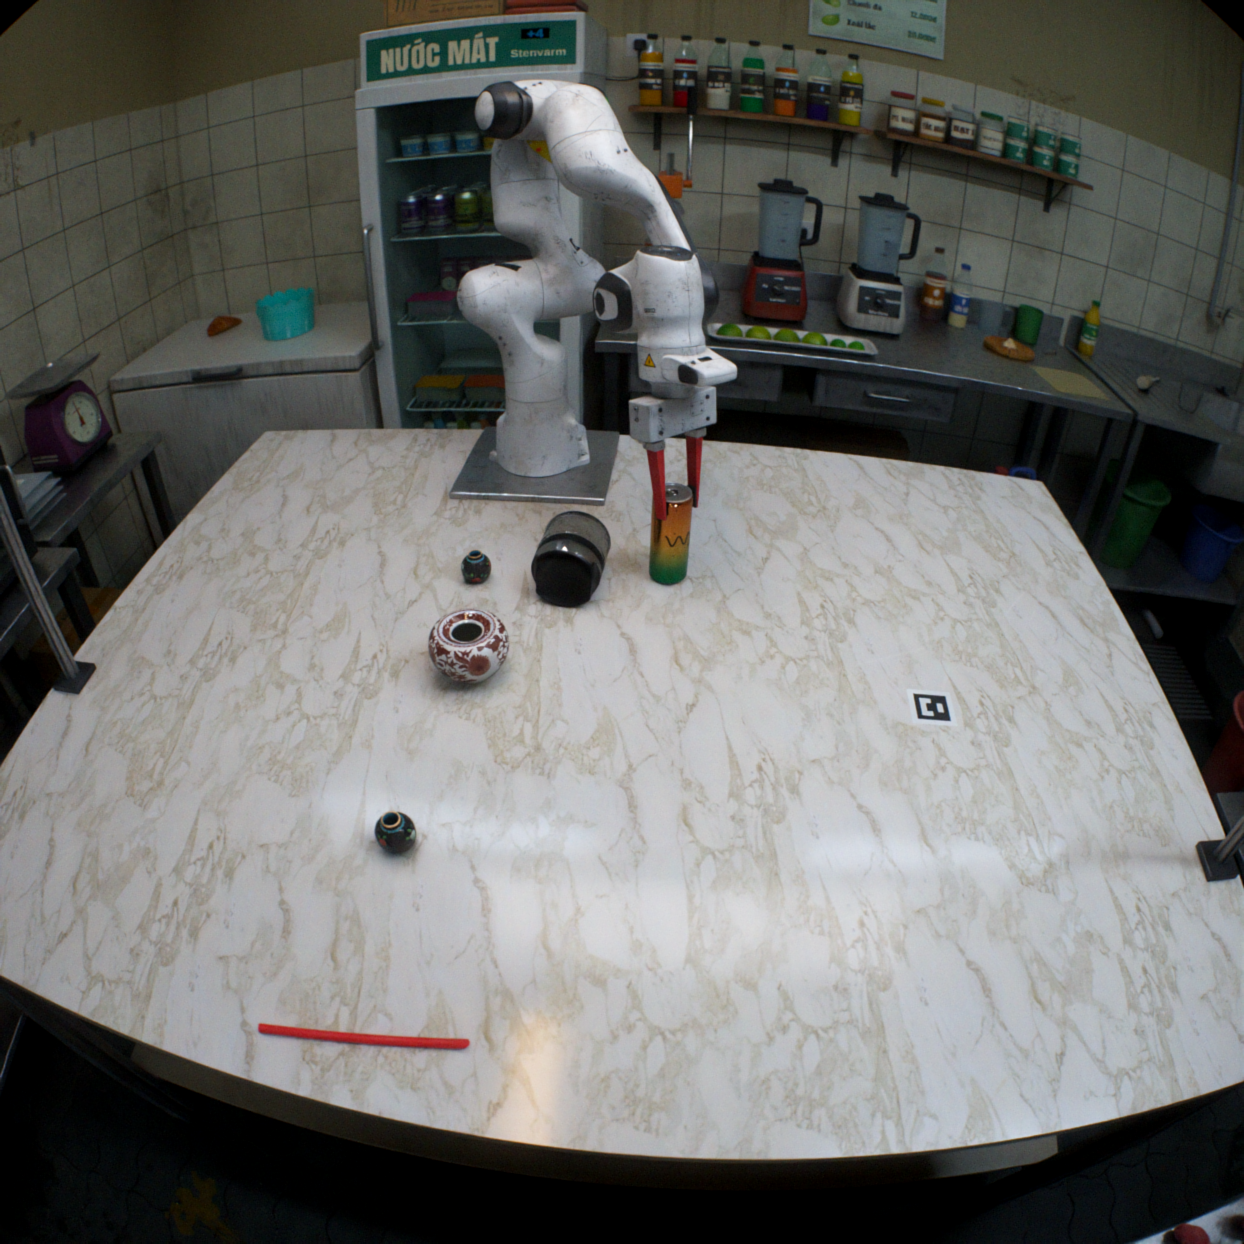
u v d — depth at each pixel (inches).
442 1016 26.01
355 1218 42.59
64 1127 42.51
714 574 46.90
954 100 72.03
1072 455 103.31
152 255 83.27
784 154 81.02
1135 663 41.40
